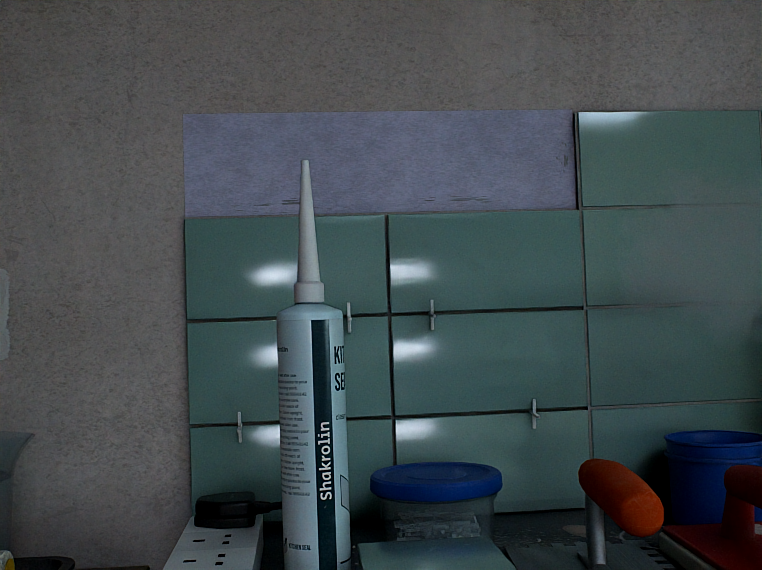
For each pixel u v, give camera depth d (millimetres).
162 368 857
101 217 858
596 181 898
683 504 794
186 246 858
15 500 838
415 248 877
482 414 881
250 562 624
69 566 665
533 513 878
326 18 888
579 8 914
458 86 898
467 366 877
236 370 855
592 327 892
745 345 905
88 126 861
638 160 903
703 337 901
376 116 888
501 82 903
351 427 864
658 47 920
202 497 754
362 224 874
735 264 908
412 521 772
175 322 860
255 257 862
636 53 918
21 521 838
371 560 596
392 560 590
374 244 873
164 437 854
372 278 872
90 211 857
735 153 914
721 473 770
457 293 879
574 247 894
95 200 858
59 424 845
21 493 839
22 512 838
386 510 863
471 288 881
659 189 904
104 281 856
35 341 847
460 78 899
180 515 852
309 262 627
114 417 851
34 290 849
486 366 878
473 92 899
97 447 848
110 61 866
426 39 897
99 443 848
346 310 869
